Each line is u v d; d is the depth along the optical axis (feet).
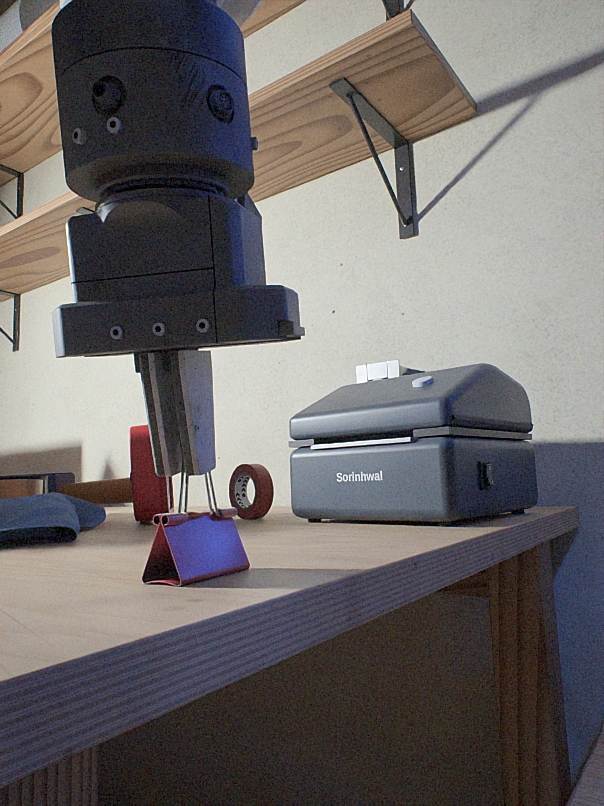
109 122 0.772
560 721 2.130
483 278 2.665
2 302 5.234
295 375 3.244
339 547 1.256
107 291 0.871
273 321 0.840
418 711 2.668
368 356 2.982
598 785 0.948
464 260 2.726
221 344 0.893
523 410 2.029
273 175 3.223
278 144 2.925
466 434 1.710
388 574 0.999
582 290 2.415
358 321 3.035
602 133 2.422
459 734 2.552
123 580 0.932
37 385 4.778
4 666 0.506
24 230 3.797
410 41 2.260
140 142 0.779
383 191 3.015
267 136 2.853
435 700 2.627
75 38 0.791
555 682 2.131
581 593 2.320
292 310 0.883
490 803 2.452
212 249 0.827
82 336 0.877
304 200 3.314
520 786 2.087
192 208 0.829
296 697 3.059
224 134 0.830
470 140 2.760
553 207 2.511
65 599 0.794
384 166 3.024
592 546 2.312
